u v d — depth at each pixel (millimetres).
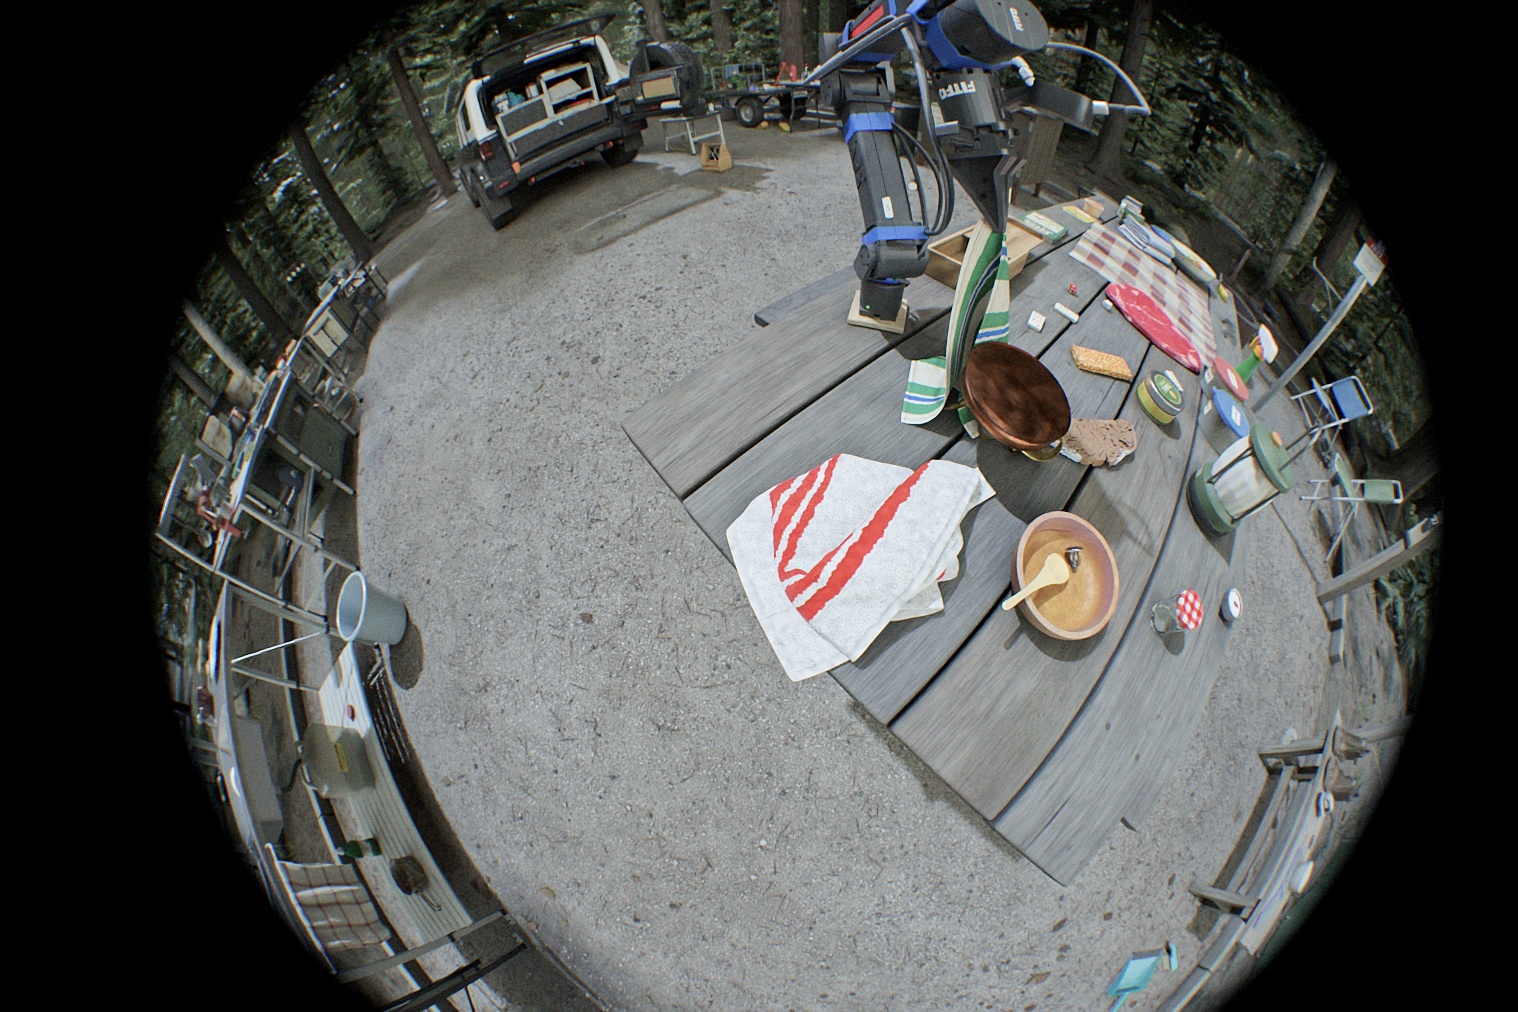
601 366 1551
